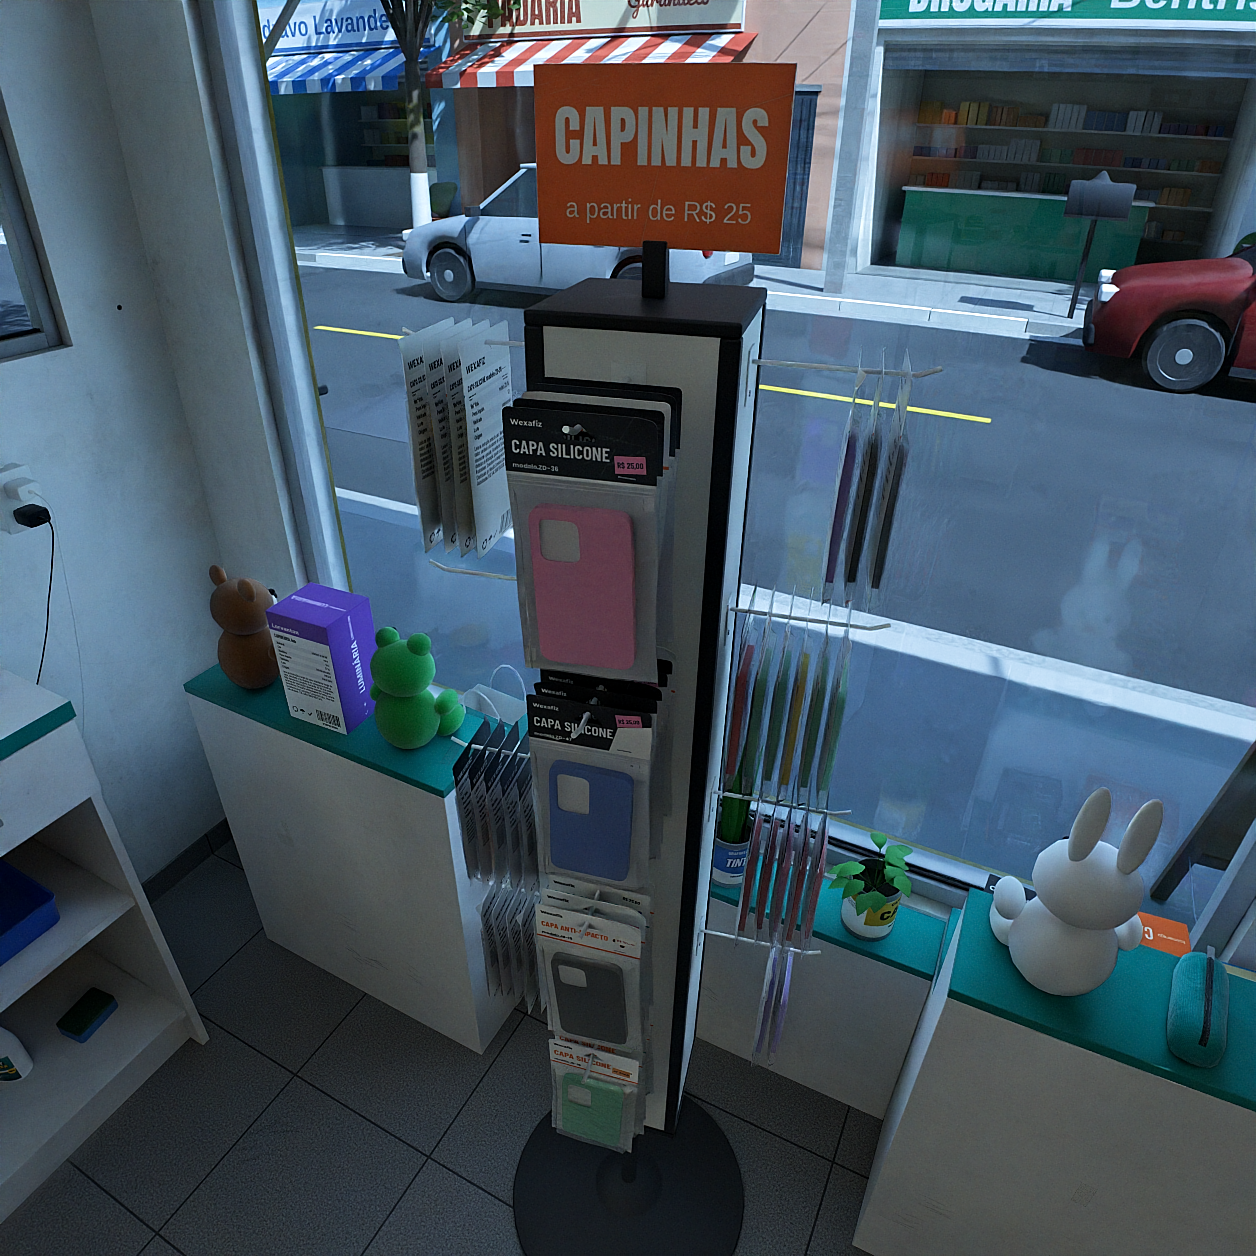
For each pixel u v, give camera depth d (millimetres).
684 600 728
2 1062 1462
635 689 692
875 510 732
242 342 1606
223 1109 1587
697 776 822
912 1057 1312
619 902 815
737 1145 1549
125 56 1414
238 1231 1402
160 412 1736
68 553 1630
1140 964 1045
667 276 676
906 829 2269
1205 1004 932
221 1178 1477
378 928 1644
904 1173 1236
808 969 1483
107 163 1504
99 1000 1620
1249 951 1220
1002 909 1006
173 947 1908
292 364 1665
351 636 1384
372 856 1520
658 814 761
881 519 680
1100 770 2480
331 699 1402
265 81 1486
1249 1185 943
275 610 1363
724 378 620
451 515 802
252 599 1419
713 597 716
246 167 1457
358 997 1810
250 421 1701
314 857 1630
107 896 1468
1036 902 991
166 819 2007
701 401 635
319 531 1849
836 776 2454
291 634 1363
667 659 741
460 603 3310
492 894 1118
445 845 1388
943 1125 1143
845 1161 1522
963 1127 1126
